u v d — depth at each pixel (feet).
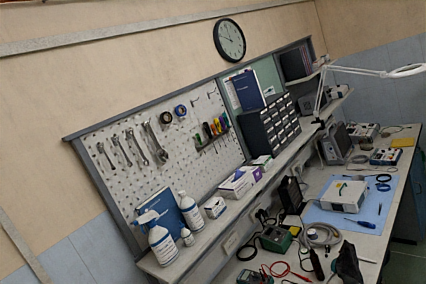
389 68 8.425
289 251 4.700
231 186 4.248
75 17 3.510
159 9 4.469
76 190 3.345
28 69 3.094
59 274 3.138
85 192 3.417
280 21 7.266
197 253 3.348
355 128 7.913
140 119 3.915
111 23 3.853
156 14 4.418
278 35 7.129
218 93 5.127
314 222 4.877
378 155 6.287
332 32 9.025
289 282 4.097
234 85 5.287
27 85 3.074
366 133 7.448
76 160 3.374
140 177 3.838
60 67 3.333
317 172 6.934
